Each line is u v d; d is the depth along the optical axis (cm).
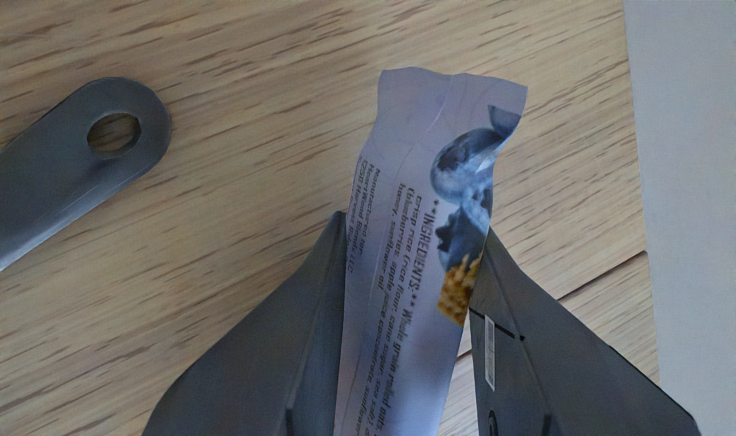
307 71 16.5
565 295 23.3
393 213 14.5
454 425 22.5
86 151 14.0
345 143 17.5
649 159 65.6
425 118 14.8
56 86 14.1
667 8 55.9
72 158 13.9
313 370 11.4
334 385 14.5
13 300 15.0
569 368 10.5
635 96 63.7
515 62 19.2
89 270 15.6
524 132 20.1
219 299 17.3
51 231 14.3
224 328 17.6
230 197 16.6
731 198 58.4
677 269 68.8
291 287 12.6
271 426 9.2
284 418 9.6
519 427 11.0
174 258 16.4
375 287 15.0
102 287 15.8
